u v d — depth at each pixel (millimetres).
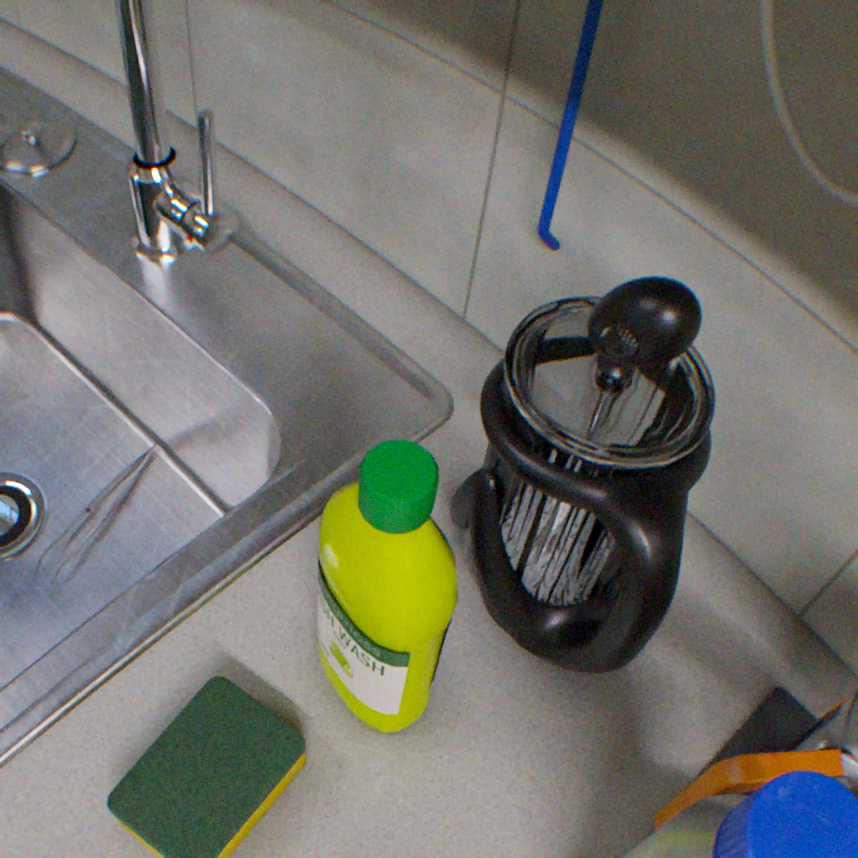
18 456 833
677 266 486
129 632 592
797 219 400
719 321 491
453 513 581
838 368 446
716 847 336
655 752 576
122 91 764
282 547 614
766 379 493
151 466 829
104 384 843
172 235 670
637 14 372
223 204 710
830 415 473
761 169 394
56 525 811
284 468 630
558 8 403
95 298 737
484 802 566
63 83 771
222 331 665
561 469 449
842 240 387
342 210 683
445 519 622
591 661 531
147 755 538
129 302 697
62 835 557
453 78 499
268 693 584
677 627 602
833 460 492
